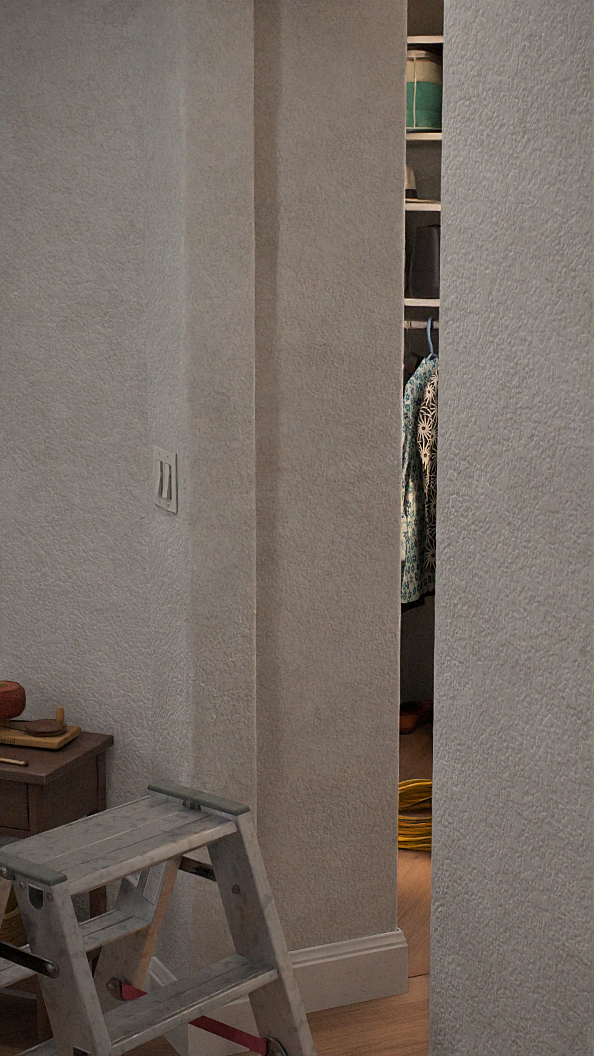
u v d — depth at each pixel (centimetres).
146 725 392.5
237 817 303.8
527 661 256.6
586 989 249.9
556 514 247.2
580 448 241.0
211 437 364.7
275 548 386.6
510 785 263.3
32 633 399.3
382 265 385.9
